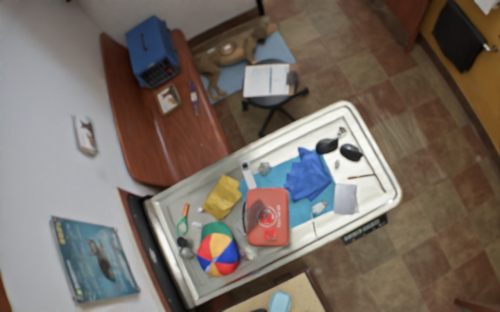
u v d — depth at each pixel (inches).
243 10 102.53
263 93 82.97
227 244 56.56
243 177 63.06
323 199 62.46
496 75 79.09
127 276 44.98
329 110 65.17
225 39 107.90
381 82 105.11
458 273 94.54
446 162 100.60
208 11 94.32
